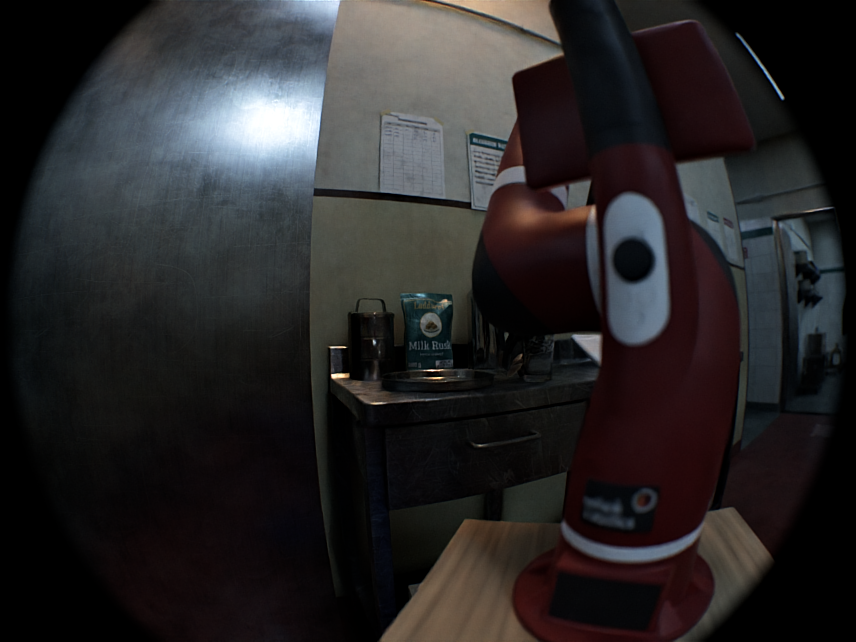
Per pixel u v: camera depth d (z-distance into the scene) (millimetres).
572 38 269
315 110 866
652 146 239
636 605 193
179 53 673
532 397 741
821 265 4299
